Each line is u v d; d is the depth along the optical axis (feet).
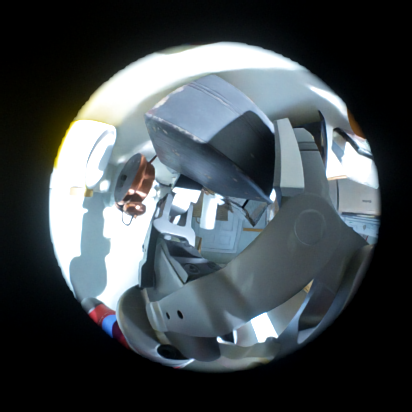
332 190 1.478
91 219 0.410
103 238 0.564
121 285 0.635
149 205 1.642
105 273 0.442
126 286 0.729
